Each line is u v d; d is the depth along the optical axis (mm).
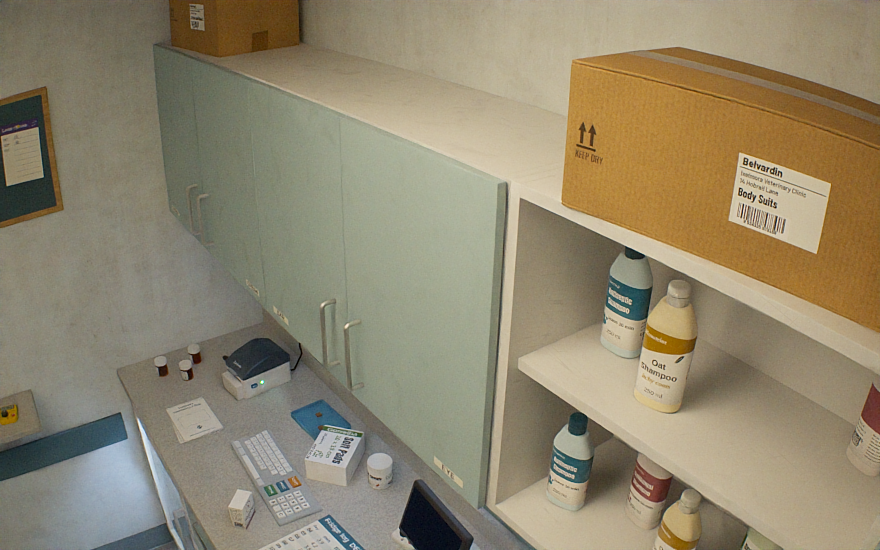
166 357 2464
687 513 905
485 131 1098
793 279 632
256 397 2276
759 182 631
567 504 1118
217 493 1877
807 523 702
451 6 1358
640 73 697
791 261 629
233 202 1728
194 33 1810
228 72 1554
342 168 1218
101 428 2414
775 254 640
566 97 1184
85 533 2535
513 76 1275
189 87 1813
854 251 572
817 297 616
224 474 1947
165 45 1991
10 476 2226
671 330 851
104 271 2238
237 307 2611
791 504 734
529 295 983
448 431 1159
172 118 2016
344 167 1211
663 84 677
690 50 876
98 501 2527
